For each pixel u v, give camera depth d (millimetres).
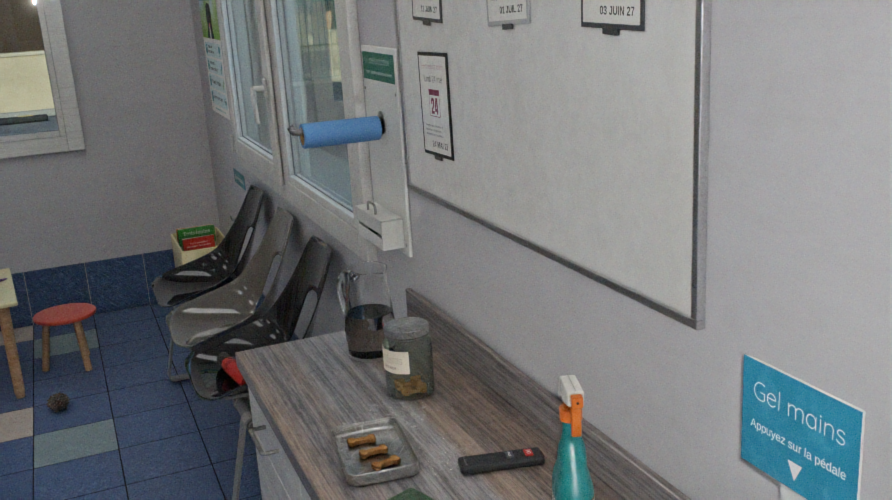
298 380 2073
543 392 1753
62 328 5087
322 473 1670
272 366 2159
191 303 3716
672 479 1438
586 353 1624
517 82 1675
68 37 4901
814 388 956
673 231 1311
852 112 1000
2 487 3449
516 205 1759
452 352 2153
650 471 1456
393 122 2322
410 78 2165
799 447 991
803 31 1046
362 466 1680
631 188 1391
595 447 1590
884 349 1012
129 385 4283
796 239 1108
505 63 1706
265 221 4136
